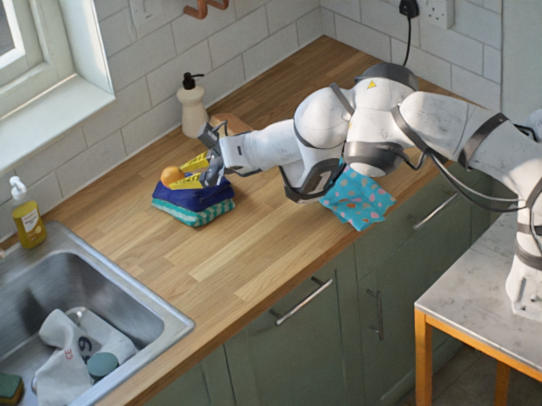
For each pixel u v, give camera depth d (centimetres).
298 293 240.8
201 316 226.6
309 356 257.2
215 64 277.9
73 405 211.1
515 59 254.3
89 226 251.6
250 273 234.7
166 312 228.1
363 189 250.7
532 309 217.3
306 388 262.7
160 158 267.9
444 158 197.5
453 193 264.1
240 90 286.1
